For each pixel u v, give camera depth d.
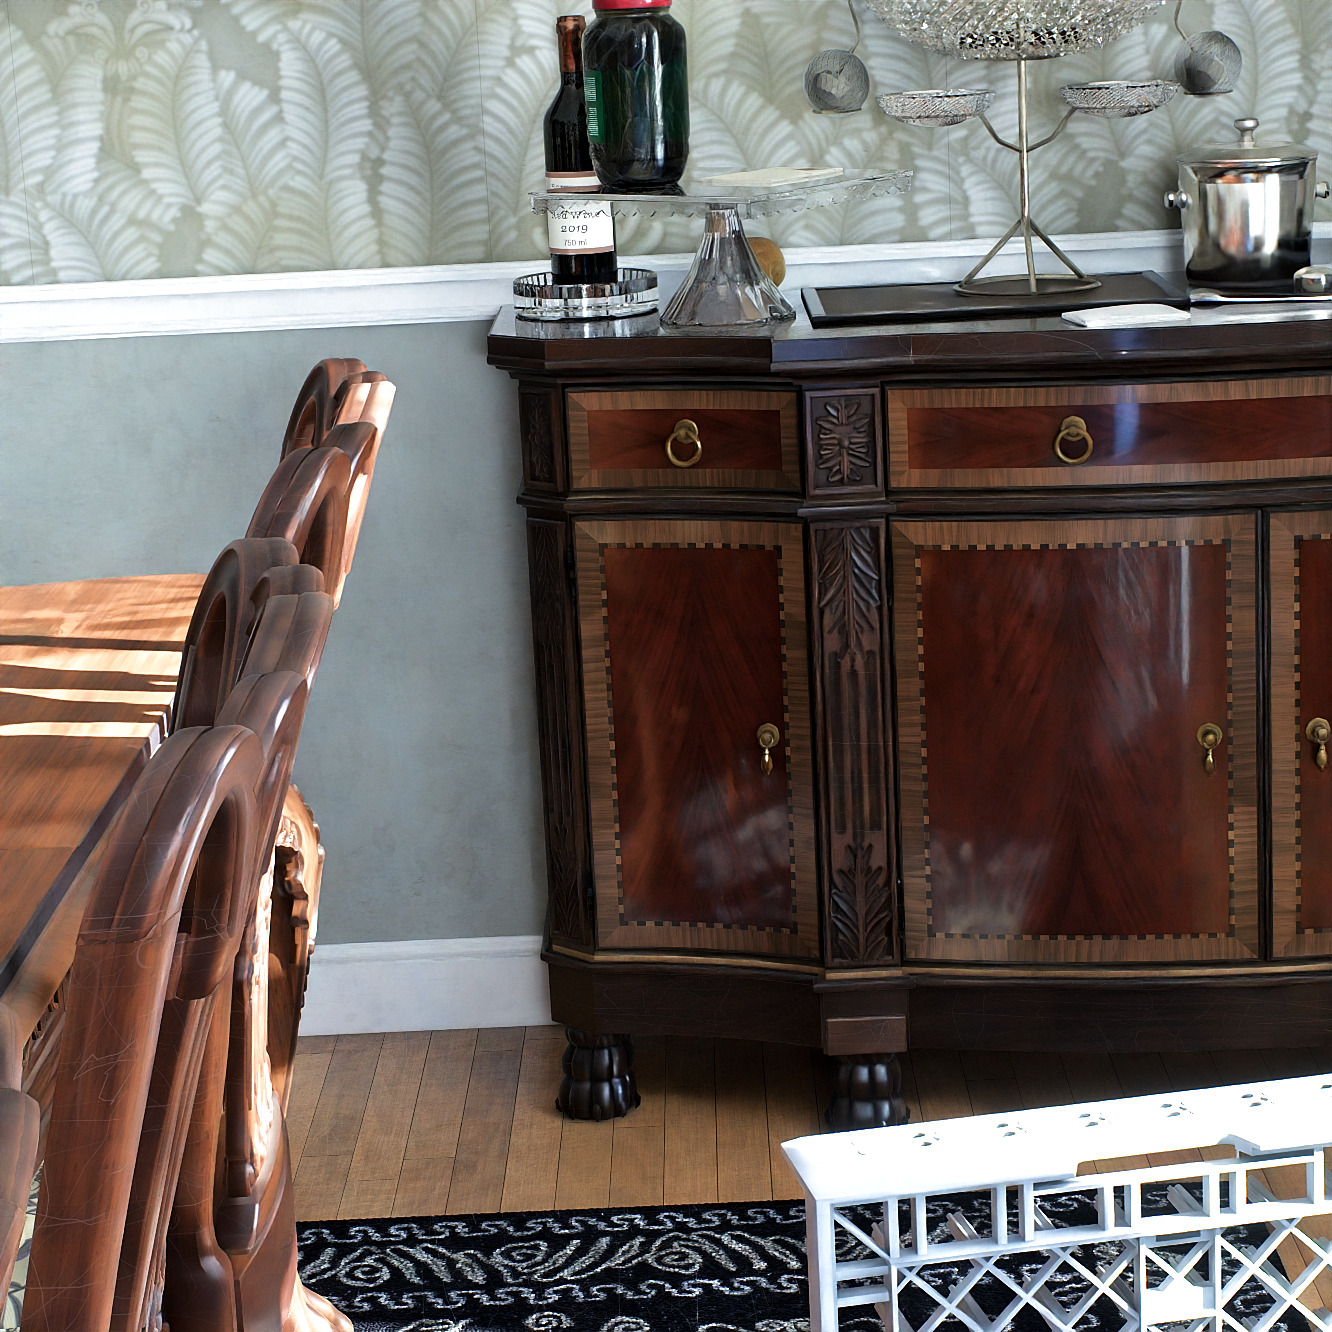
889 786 3.437
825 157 3.708
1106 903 3.431
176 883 1.297
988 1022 3.478
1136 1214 2.136
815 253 3.716
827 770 3.436
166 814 1.295
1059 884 3.433
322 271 3.734
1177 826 3.404
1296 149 3.508
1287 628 3.352
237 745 1.324
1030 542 3.352
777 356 3.303
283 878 2.769
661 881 3.550
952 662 3.400
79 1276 1.353
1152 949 3.437
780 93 3.692
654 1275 3.191
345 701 3.858
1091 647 3.368
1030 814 3.421
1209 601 3.346
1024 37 3.511
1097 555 3.345
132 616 2.631
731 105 3.695
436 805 3.887
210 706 1.774
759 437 3.393
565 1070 3.629
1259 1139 2.144
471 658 3.845
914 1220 2.111
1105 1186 2.127
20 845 1.986
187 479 3.797
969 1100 3.623
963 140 3.703
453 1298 3.162
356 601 3.830
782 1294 3.133
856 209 3.721
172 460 3.792
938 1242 3.235
